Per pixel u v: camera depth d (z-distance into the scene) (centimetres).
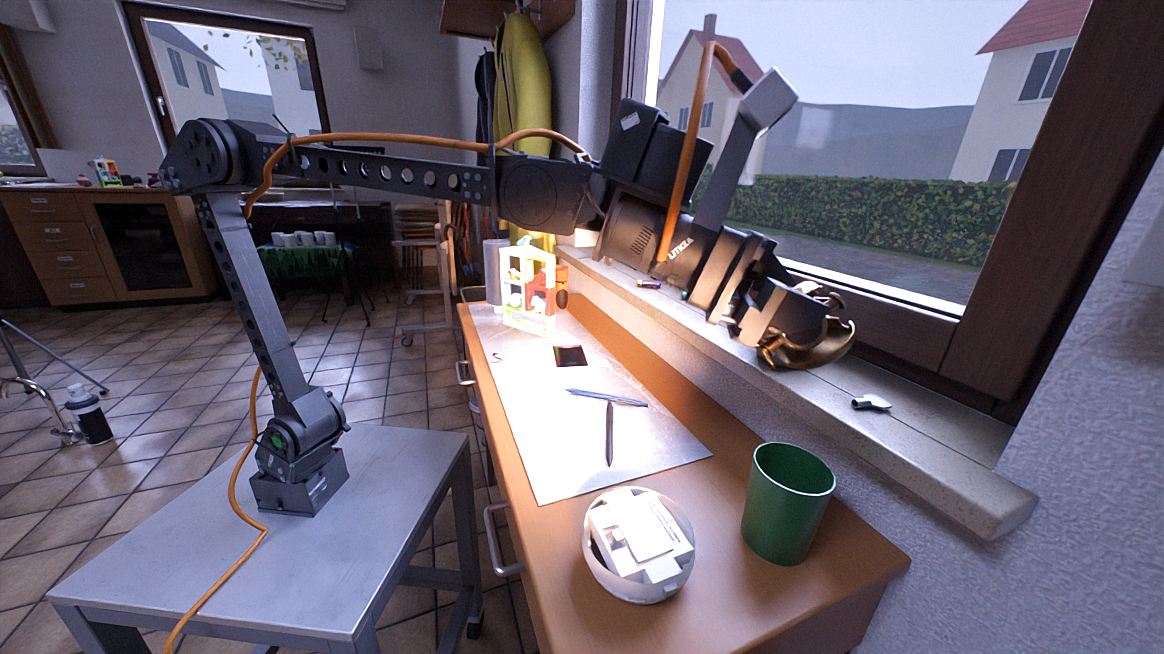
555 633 31.7
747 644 31.5
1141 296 25.1
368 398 203.7
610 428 55.2
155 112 321.0
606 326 94.1
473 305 103.8
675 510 39.9
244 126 42.4
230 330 275.7
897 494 40.2
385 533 59.8
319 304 331.5
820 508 35.1
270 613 48.7
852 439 37.9
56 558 118.1
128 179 299.6
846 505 45.6
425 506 64.8
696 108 23.2
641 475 48.1
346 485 68.3
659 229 29.7
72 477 147.4
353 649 48.0
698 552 38.9
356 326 290.8
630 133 27.8
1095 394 27.3
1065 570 29.6
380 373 227.9
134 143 316.5
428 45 367.1
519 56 112.5
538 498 44.2
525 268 83.1
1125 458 26.4
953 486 30.9
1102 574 27.9
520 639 102.7
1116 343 26.3
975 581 34.8
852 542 40.7
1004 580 33.0
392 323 298.7
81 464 153.6
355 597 50.9
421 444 79.0
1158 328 24.7
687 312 67.1
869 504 43.0
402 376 225.7
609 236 30.7
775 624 33.0
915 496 38.7
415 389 213.3
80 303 292.3
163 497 140.4
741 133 27.1
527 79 111.1
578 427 56.6
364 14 341.6
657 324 80.2
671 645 31.2
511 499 44.3
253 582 52.2
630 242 30.3
